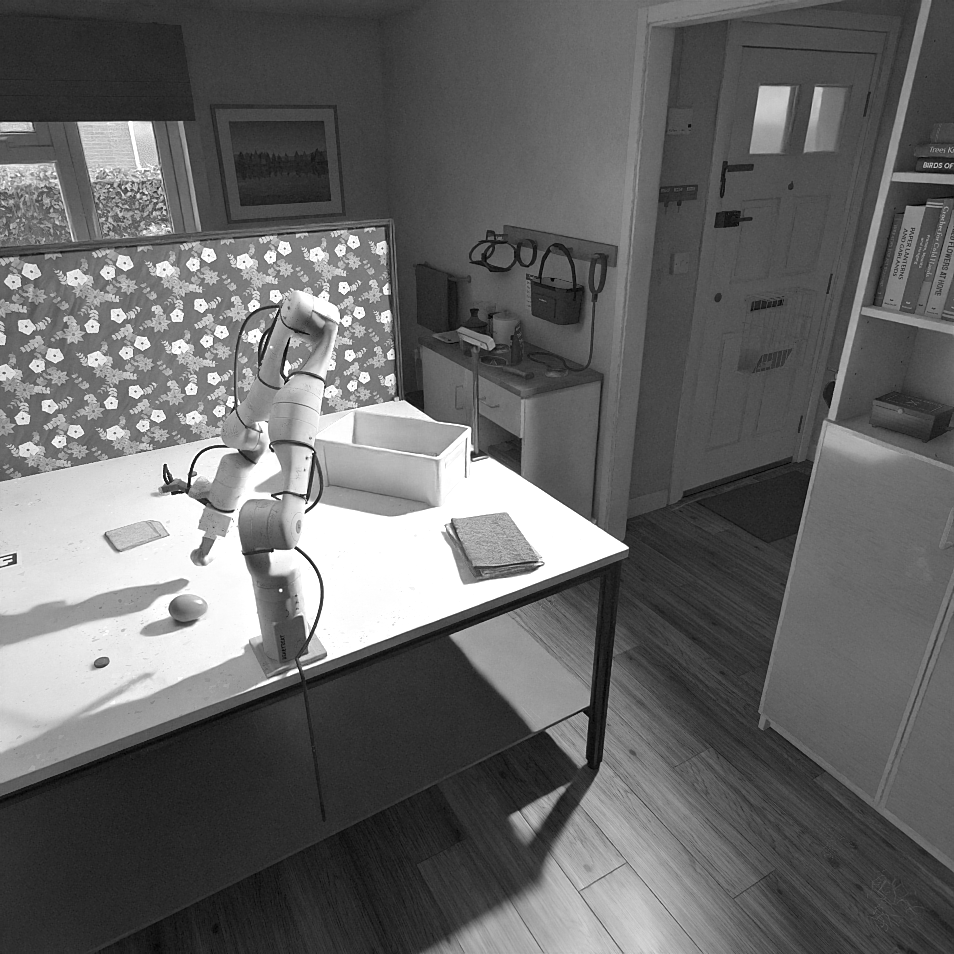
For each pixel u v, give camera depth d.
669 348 3.193
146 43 3.467
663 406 3.317
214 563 1.748
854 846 1.889
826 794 2.036
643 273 2.745
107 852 1.644
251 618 1.550
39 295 2.043
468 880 1.815
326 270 2.448
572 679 2.140
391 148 4.246
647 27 2.362
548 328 3.262
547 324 3.262
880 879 1.806
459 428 2.132
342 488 2.105
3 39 3.205
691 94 2.733
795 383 3.755
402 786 1.799
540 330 3.321
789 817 1.970
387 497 2.051
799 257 3.406
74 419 2.212
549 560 1.744
